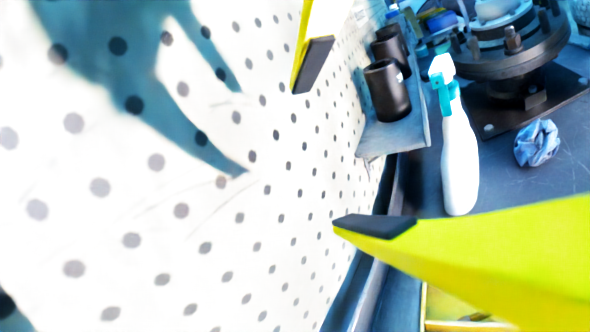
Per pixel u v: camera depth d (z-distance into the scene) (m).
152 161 0.068
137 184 0.058
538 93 0.206
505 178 0.146
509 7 0.296
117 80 0.073
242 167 0.097
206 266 0.052
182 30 0.109
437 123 0.422
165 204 0.061
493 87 0.333
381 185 0.283
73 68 0.062
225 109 0.107
